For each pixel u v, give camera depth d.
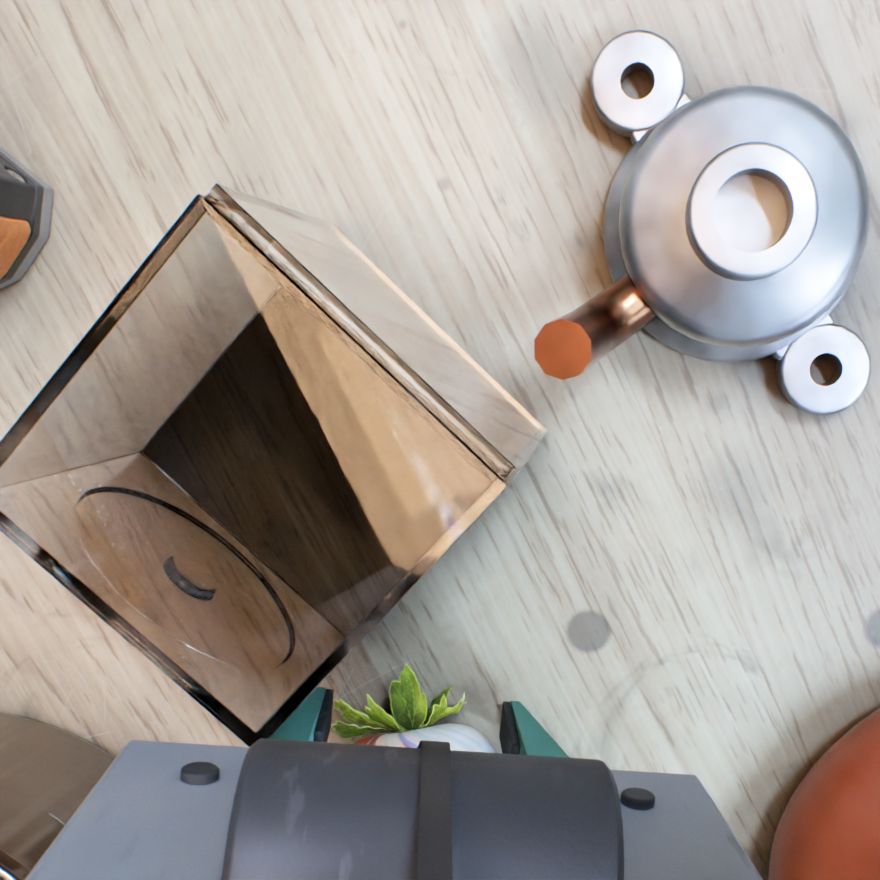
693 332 0.233
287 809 0.140
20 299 0.273
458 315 0.268
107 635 0.294
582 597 0.284
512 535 0.281
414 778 0.147
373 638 0.290
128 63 0.258
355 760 0.149
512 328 0.268
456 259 0.265
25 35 0.258
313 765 0.146
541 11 0.250
